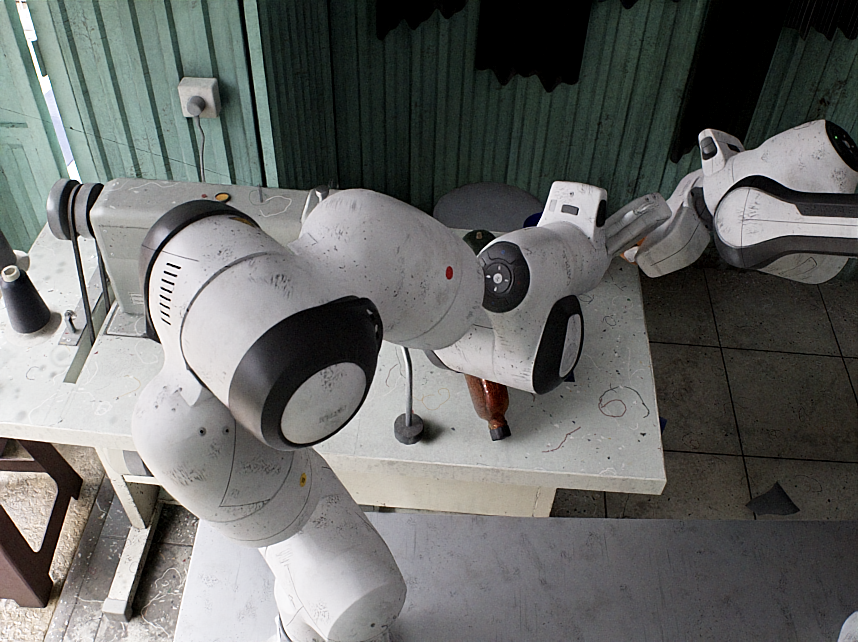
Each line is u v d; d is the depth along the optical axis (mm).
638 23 2103
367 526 806
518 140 2402
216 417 584
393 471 1277
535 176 2492
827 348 2486
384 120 2393
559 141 2401
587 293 1520
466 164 2479
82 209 1283
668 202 1096
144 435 584
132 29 1545
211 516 639
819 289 2670
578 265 881
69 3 1519
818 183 878
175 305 558
